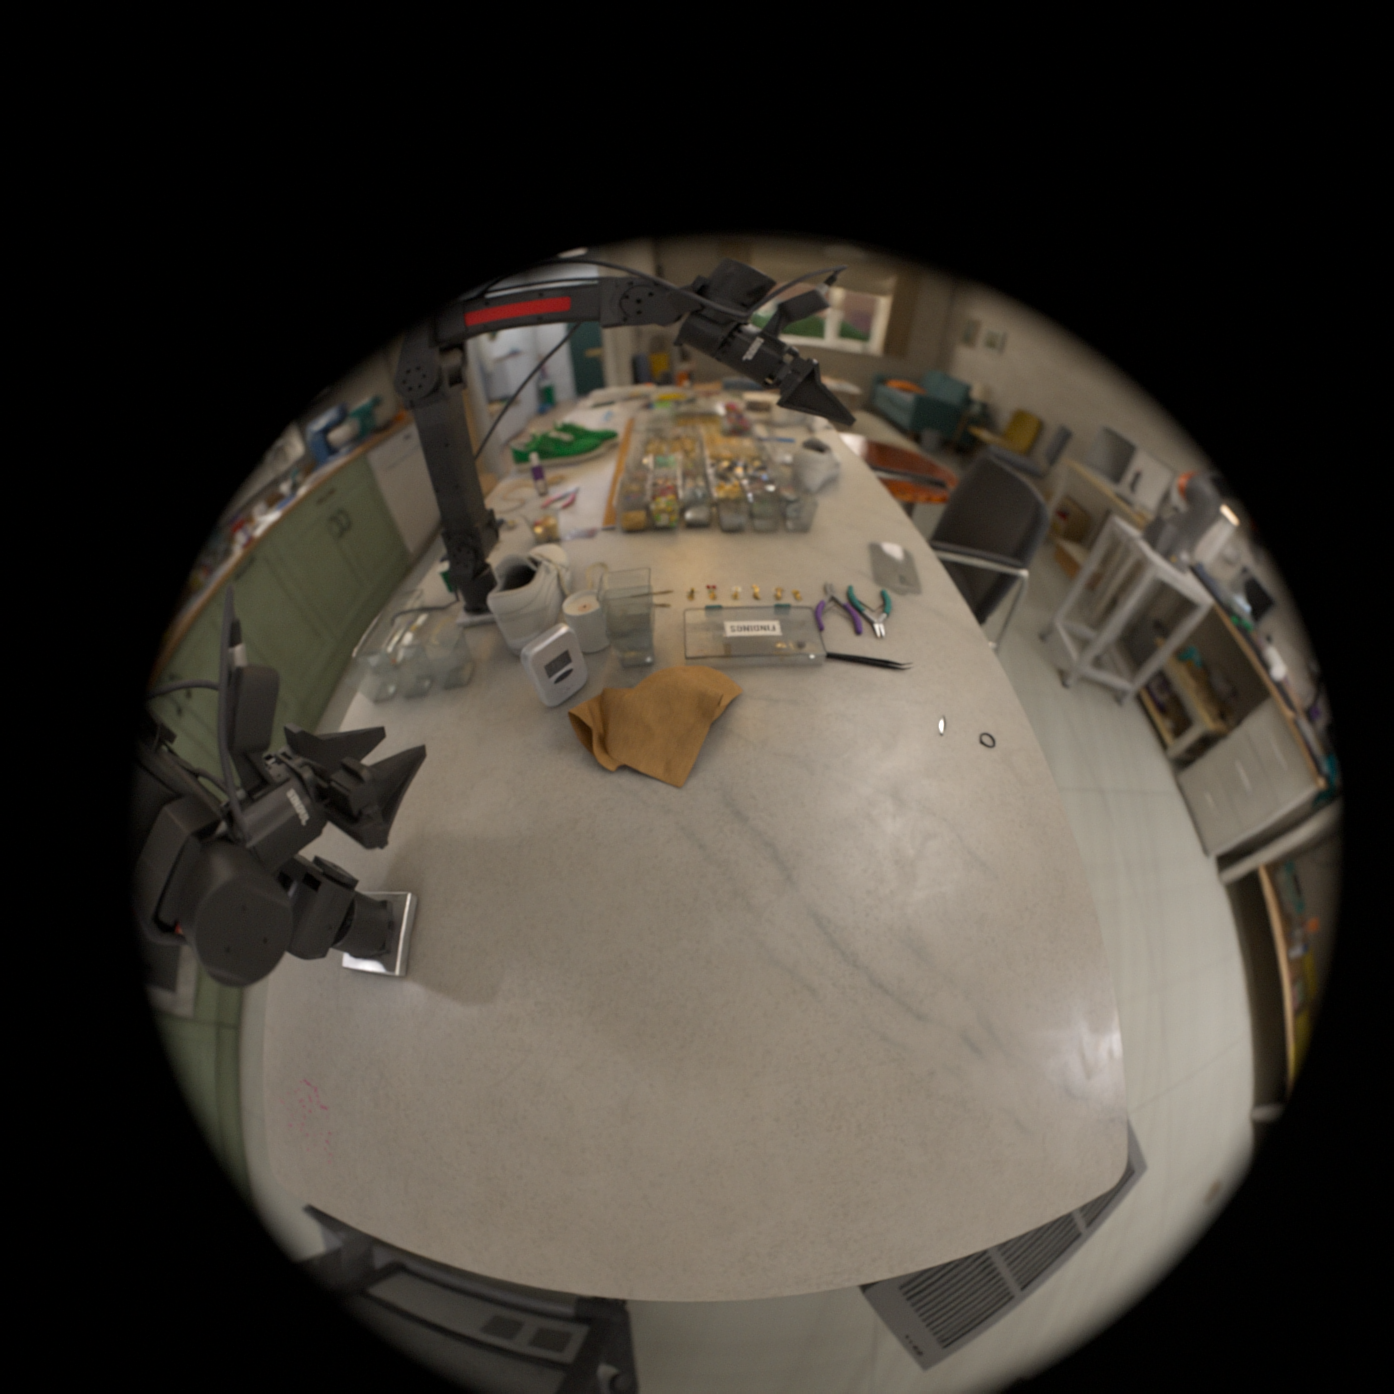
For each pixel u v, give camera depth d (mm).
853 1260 258
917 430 2958
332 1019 316
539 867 396
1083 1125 296
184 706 637
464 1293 559
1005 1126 304
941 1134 305
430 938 361
